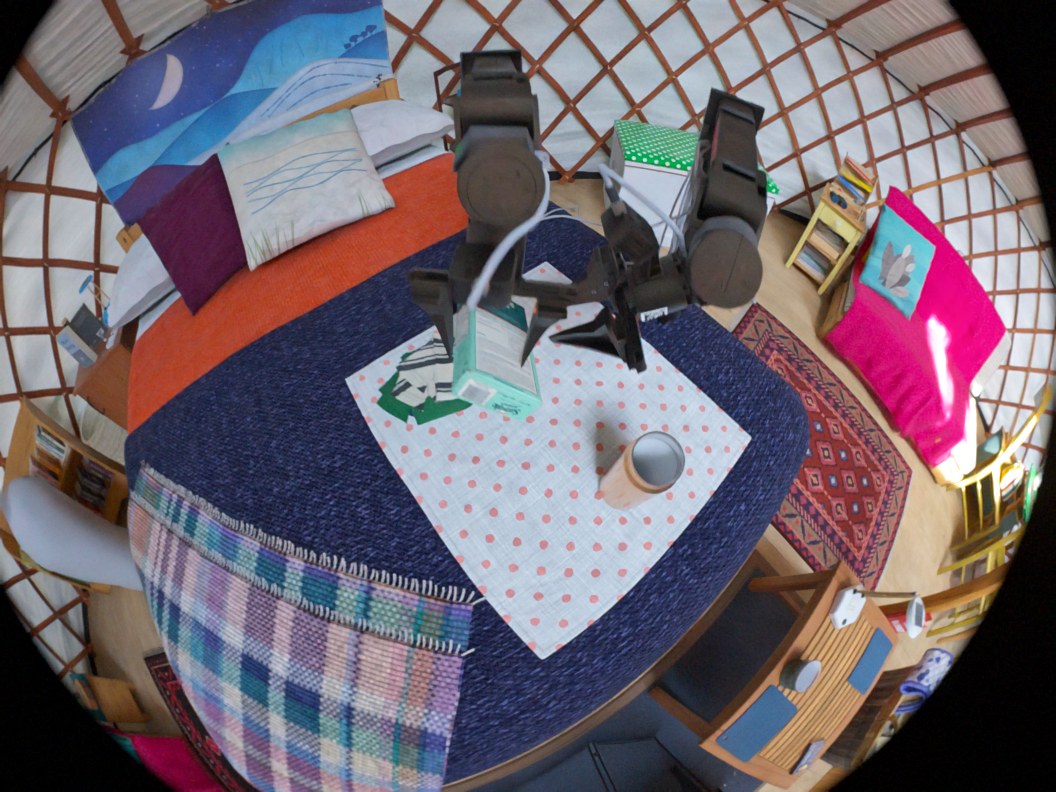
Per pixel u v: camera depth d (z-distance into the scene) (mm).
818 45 904
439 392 543
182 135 814
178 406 566
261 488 477
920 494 678
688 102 1597
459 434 537
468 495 478
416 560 421
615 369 591
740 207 253
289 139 769
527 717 271
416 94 1474
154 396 599
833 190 1257
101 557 437
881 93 800
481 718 270
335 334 670
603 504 458
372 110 1048
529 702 286
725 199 257
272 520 445
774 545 823
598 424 534
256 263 749
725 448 486
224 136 968
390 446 527
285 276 806
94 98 370
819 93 1132
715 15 1105
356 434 541
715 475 462
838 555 707
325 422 555
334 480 493
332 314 698
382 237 879
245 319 725
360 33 1019
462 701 288
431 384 571
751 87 1393
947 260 658
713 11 1088
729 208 259
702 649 655
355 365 623
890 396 915
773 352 1291
